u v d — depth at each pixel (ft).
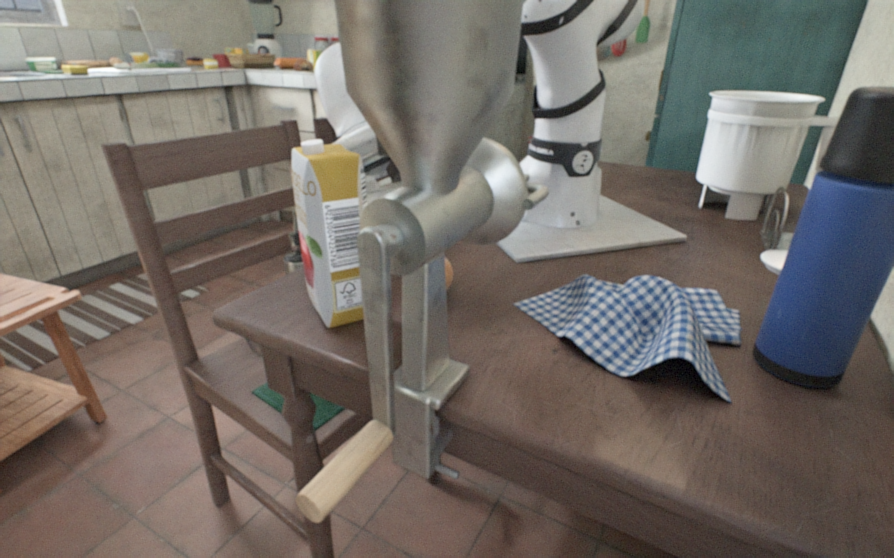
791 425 1.343
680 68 4.087
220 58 9.058
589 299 1.771
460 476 4.184
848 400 1.442
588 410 1.388
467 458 1.651
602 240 2.512
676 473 1.187
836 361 1.438
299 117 8.516
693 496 1.130
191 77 7.803
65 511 3.822
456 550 3.569
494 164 1.364
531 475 1.529
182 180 3.001
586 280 1.883
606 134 7.855
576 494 1.465
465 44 0.920
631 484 1.183
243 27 10.524
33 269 6.592
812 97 2.777
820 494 1.136
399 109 0.986
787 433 1.315
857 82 3.107
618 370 1.550
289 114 8.606
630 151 7.774
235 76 8.484
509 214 1.406
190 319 6.472
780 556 1.059
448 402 1.417
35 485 4.041
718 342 1.716
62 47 7.782
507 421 1.344
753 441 1.287
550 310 1.900
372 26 0.917
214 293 7.145
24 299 3.898
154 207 7.852
